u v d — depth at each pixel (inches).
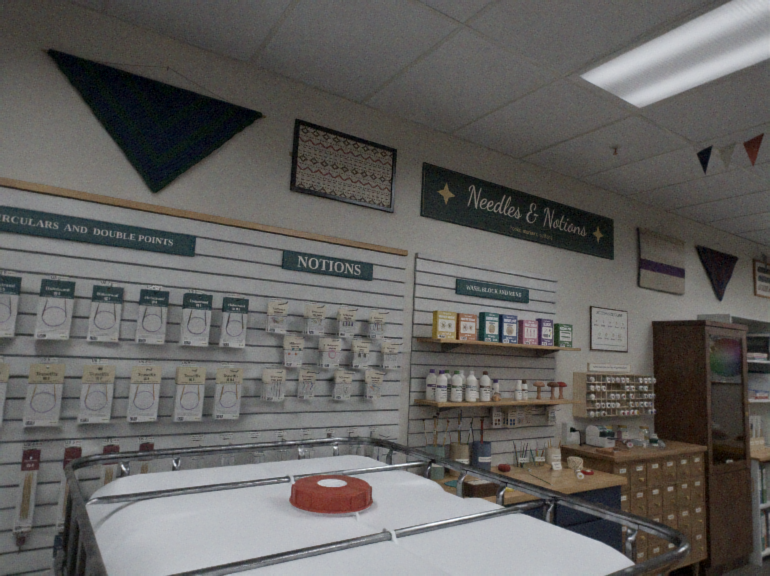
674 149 122.84
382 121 110.83
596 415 135.38
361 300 103.67
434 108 108.40
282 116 97.94
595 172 140.76
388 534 39.65
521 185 133.93
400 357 107.88
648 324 161.93
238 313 87.43
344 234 103.51
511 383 125.40
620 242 156.83
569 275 142.05
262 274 92.63
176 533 40.22
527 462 127.46
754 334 193.38
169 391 82.59
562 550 39.21
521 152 129.49
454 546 38.90
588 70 90.82
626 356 154.07
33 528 71.87
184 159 86.00
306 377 94.79
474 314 120.38
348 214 104.37
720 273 188.35
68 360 75.33
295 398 94.33
